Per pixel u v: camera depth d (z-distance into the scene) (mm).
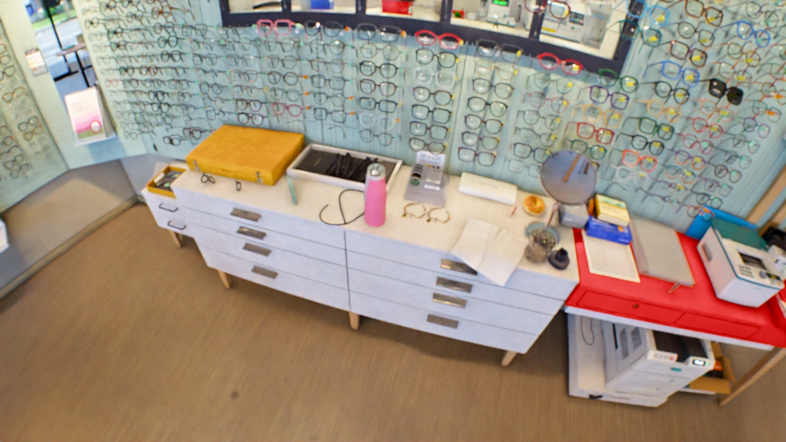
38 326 1509
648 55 867
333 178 1320
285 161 1366
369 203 1110
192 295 1808
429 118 1277
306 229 1243
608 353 1459
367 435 1355
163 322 1663
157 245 2056
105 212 2151
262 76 1331
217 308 1764
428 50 978
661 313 1011
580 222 1196
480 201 1306
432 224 1204
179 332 1633
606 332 1542
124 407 1299
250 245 1414
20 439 1045
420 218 1223
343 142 1460
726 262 953
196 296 1806
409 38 1086
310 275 1443
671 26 780
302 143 1482
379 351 1654
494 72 1063
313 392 1483
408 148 1394
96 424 1208
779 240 968
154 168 2038
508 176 1347
